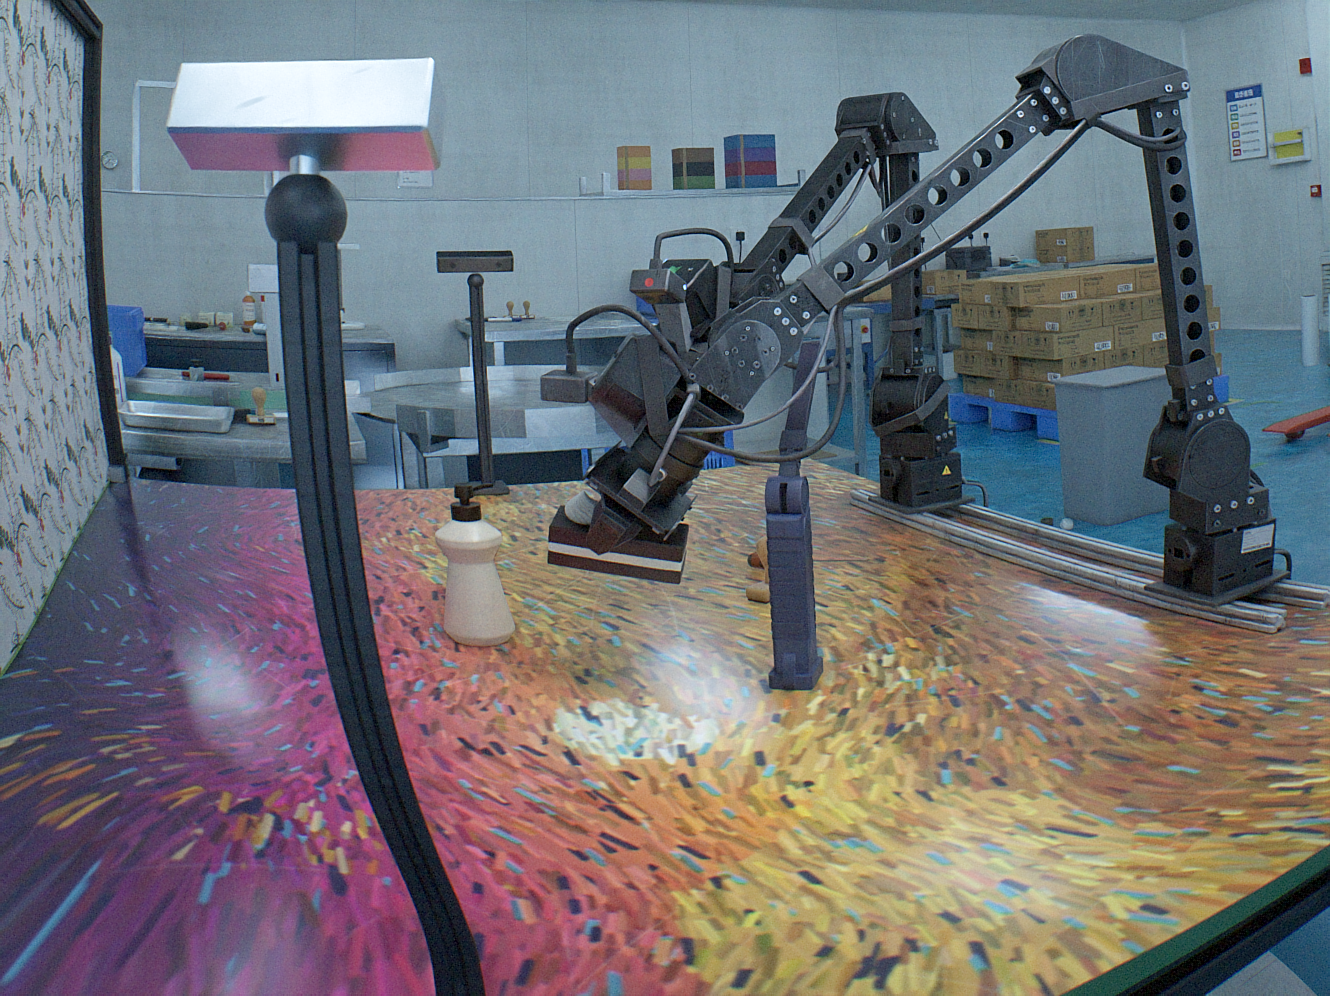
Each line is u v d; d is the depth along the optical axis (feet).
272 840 1.542
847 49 28.854
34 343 3.713
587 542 3.118
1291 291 28.878
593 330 13.981
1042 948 1.288
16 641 2.118
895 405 5.070
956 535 4.597
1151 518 12.388
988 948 1.322
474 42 25.163
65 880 1.347
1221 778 1.947
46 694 1.911
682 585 4.149
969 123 29.884
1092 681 2.830
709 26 27.494
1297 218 28.943
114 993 1.176
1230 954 1.318
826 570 4.304
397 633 3.378
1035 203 30.261
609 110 26.125
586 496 3.227
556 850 1.855
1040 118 3.527
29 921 1.290
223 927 1.256
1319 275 28.024
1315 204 28.399
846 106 5.234
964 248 27.657
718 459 14.440
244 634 3.066
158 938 1.240
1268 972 2.433
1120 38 32.476
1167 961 1.231
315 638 3.187
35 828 1.453
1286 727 2.144
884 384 5.154
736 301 4.009
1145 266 20.590
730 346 3.201
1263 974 2.428
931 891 1.640
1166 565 3.438
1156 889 1.435
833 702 2.887
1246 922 1.345
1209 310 19.770
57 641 2.304
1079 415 12.900
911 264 3.325
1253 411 18.125
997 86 30.448
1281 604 3.159
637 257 16.713
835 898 1.644
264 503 5.086
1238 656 2.784
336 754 2.216
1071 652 3.108
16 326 3.433
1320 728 2.056
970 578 4.049
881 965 1.300
